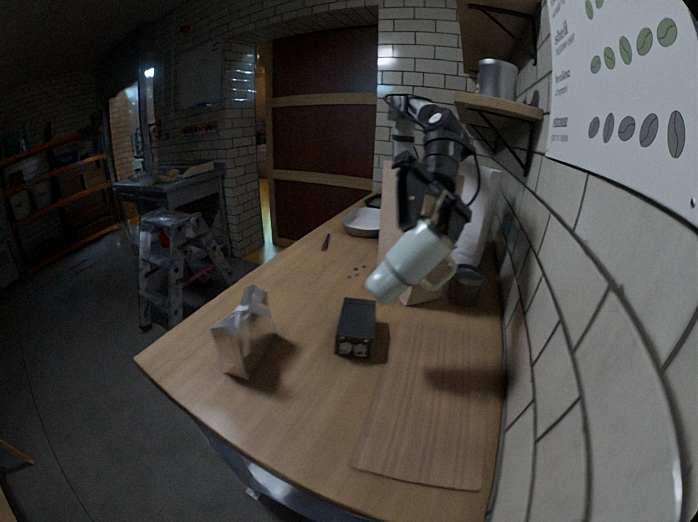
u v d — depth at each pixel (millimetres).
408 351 441
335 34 1603
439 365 409
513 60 627
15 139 1444
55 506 407
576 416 143
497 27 448
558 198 311
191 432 1043
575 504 79
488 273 680
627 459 58
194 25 1609
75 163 2388
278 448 293
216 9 1459
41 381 1013
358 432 317
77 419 906
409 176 317
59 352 1277
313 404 356
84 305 1786
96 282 2116
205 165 1999
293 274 666
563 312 241
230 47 1653
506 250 636
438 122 370
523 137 558
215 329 353
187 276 2111
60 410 905
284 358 433
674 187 62
